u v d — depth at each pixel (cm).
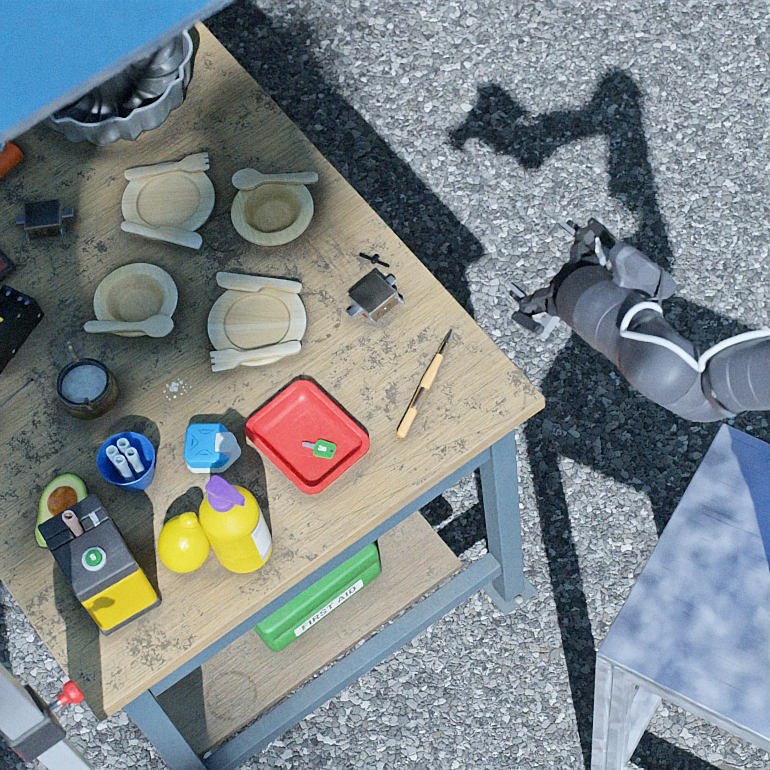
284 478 226.8
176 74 256.6
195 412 232.4
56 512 222.7
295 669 273.5
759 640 213.4
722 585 217.0
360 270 240.2
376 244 241.9
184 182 248.9
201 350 236.6
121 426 232.3
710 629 214.6
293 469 226.6
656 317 179.0
